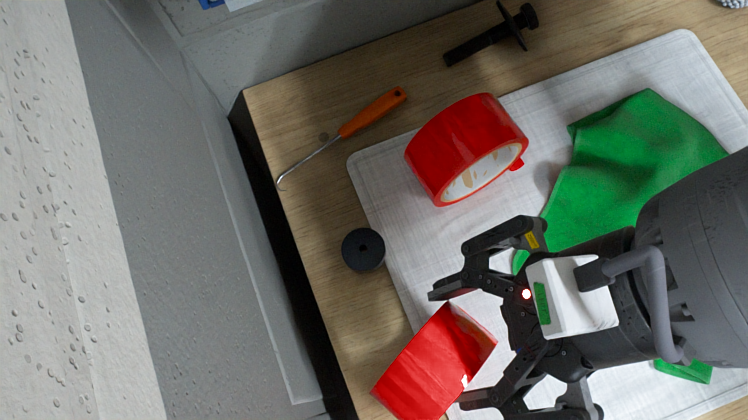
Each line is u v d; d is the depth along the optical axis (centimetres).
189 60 50.4
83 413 14.3
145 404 17.4
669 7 56.6
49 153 17.7
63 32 22.6
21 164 15.8
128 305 19.0
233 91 57.0
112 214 20.6
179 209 29.5
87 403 14.7
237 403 26.4
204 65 51.5
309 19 51.2
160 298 22.1
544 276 24.6
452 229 50.6
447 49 56.7
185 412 20.2
